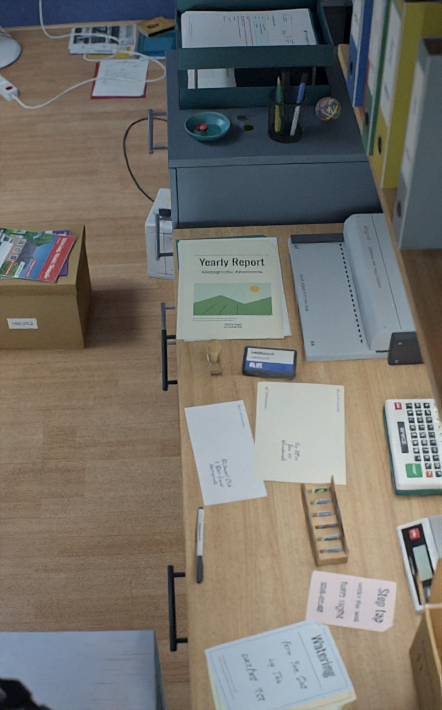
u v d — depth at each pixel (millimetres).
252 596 1523
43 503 2654
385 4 1343
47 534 2585
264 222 2175
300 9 2236
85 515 2630
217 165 2050
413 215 1342
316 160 2057
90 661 1552
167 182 3645
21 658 1552
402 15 1267
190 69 2085
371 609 1506
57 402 2904
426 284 1338
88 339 3084
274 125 2115
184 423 1764
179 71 2270
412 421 1715
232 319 1941
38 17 4446
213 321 1937
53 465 2744
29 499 2662
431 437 1692
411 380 1838
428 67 1165
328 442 1731
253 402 1799
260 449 1719
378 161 1491
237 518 1624
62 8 4422
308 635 1473
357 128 2117
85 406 2895
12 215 3510
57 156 3760
